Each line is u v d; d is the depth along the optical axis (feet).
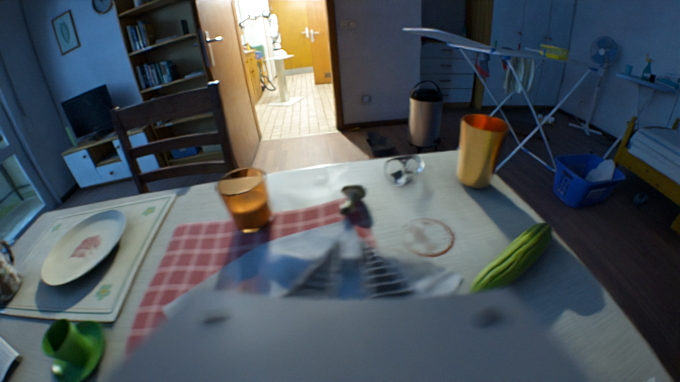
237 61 6.191
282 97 12.192
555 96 9.533
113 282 0.904
